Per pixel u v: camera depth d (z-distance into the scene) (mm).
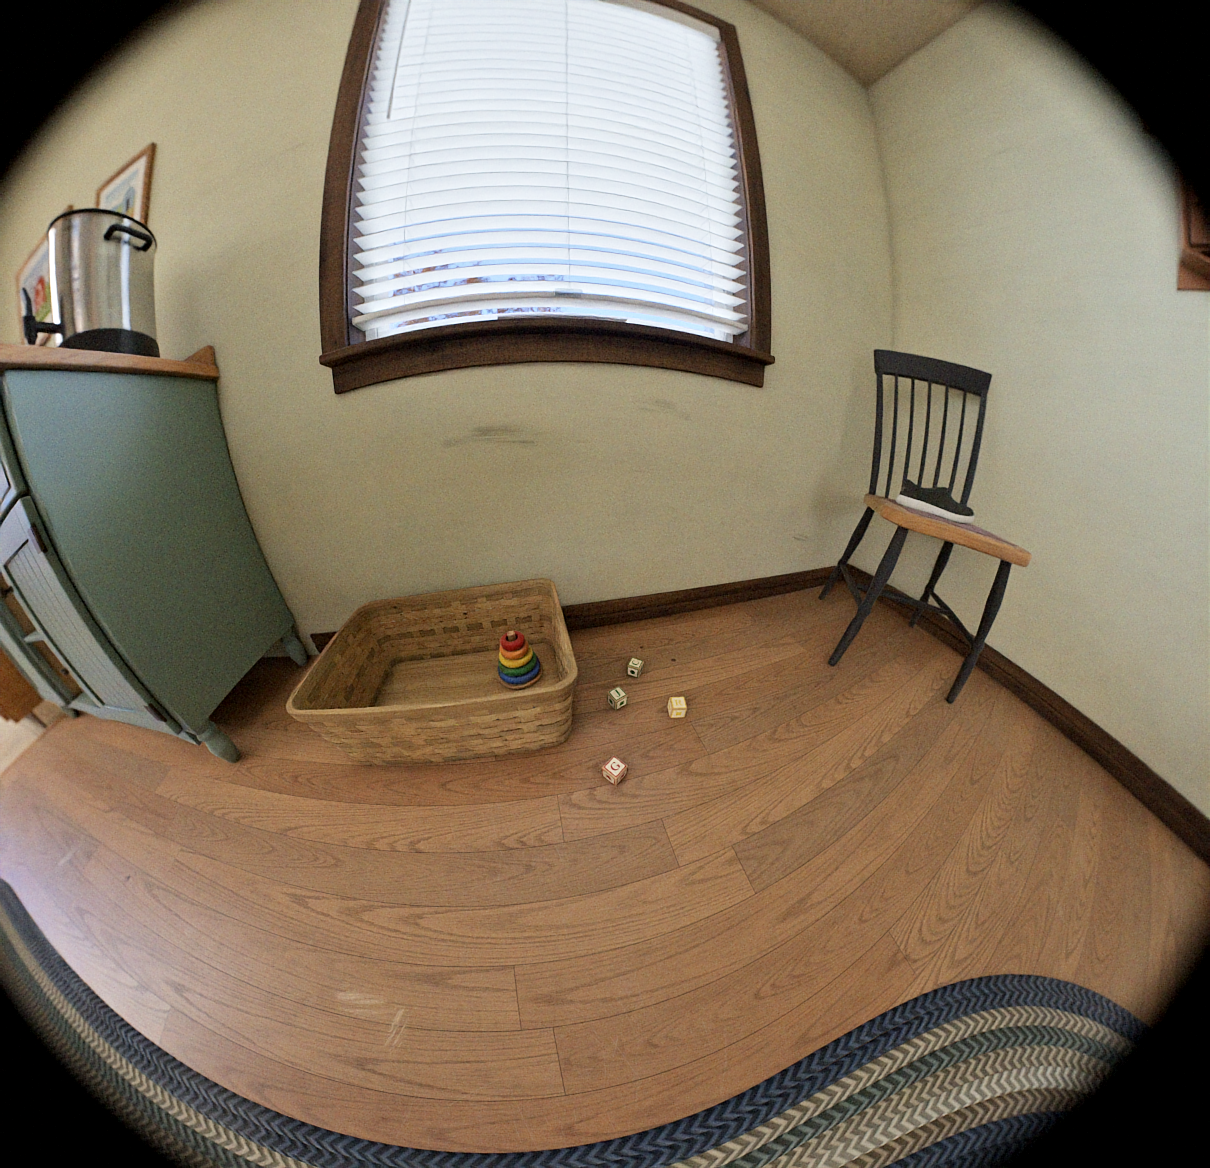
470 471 566
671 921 217
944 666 507
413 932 179
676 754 460
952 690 395
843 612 830
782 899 211
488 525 633
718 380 572
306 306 285
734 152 239
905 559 748
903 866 178
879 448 582
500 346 447
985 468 394
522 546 677
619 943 197
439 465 543
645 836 332
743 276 454
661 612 859
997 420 313
